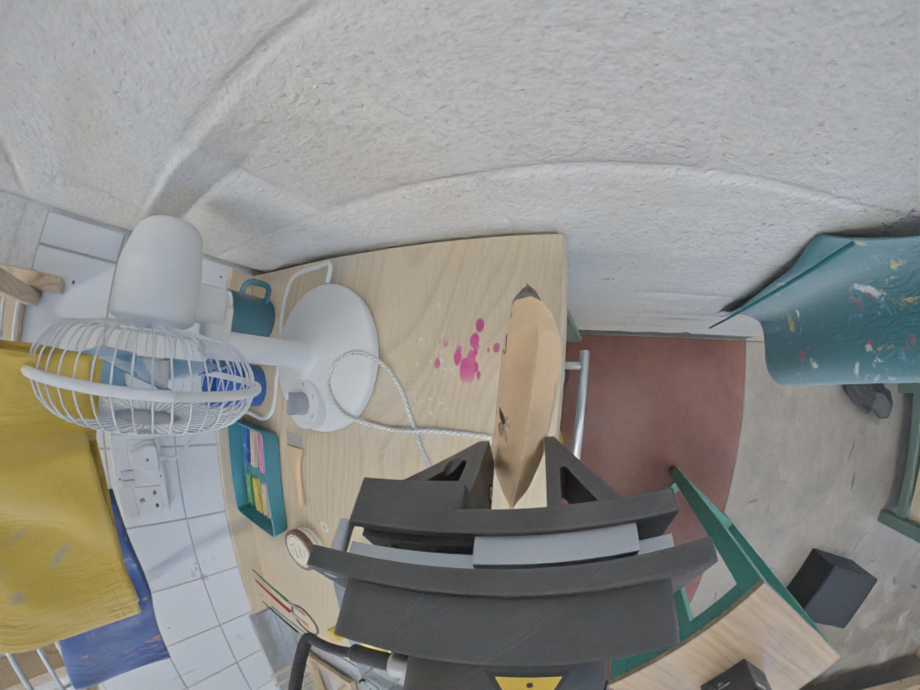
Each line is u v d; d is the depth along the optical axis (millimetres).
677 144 165
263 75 115
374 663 60
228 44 80
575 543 64
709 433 948
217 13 57
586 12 83
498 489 325
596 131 178
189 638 251
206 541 388
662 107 136
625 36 92
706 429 956
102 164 119
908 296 116
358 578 60
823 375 318
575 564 62
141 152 134
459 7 89
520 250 345
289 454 437
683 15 66
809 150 105
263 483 465
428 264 385
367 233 397
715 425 943
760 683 140
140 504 258
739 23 56
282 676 400
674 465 986
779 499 761
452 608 55
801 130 95
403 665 60
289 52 104
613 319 843
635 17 78
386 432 382
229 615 367
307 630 421
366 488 85
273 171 231
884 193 86
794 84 69
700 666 227
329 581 403
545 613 51
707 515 536
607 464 1084
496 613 53
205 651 267
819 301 299
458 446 346
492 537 70
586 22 90
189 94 103
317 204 309
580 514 68
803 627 165
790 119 93
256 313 452
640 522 64
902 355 133
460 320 362
